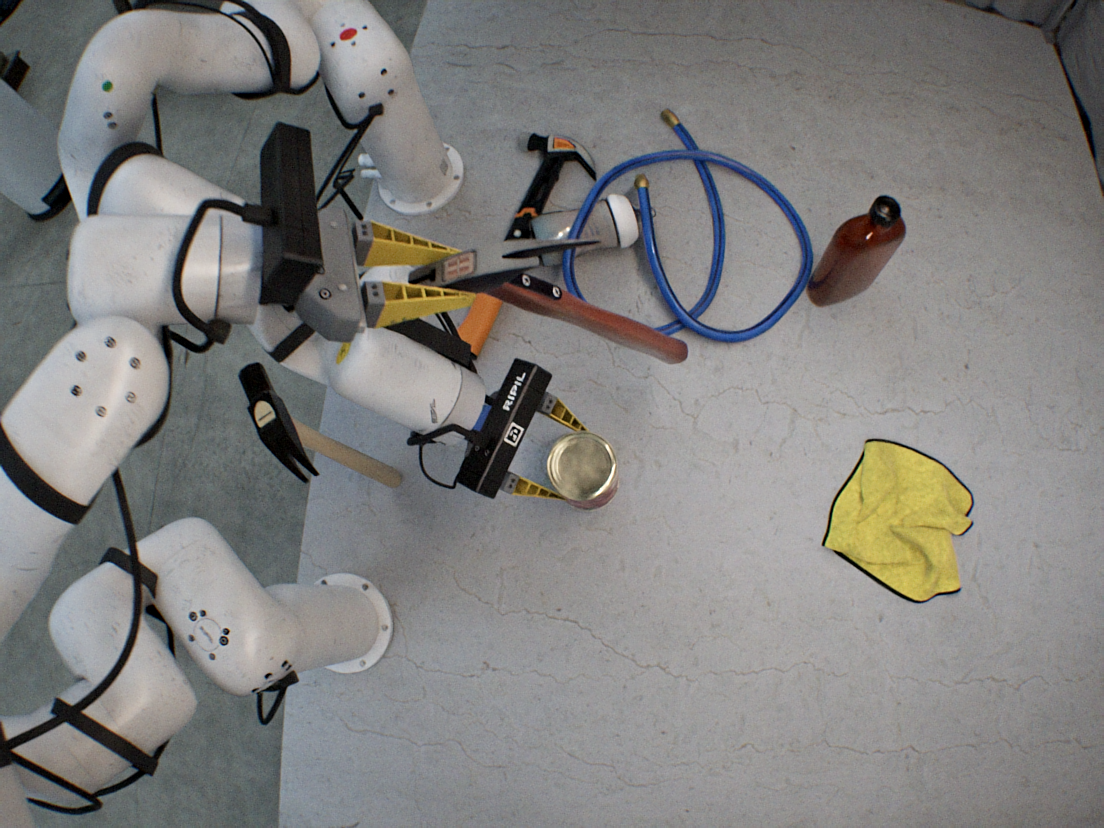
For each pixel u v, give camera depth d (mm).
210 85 565
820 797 715
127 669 466
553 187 926
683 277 877
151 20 467
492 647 801
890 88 914
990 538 758
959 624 740
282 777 787
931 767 703
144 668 475
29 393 303
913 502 770
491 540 830
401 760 780
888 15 949
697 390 843
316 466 874
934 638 741
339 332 454
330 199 899
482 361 880
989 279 831
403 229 937
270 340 624
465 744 777
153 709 465
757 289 863
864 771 715
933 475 778
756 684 758
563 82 968
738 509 806
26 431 300
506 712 782
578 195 919
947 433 794
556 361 870
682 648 777
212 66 544
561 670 787
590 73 967
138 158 486
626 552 810
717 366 847
